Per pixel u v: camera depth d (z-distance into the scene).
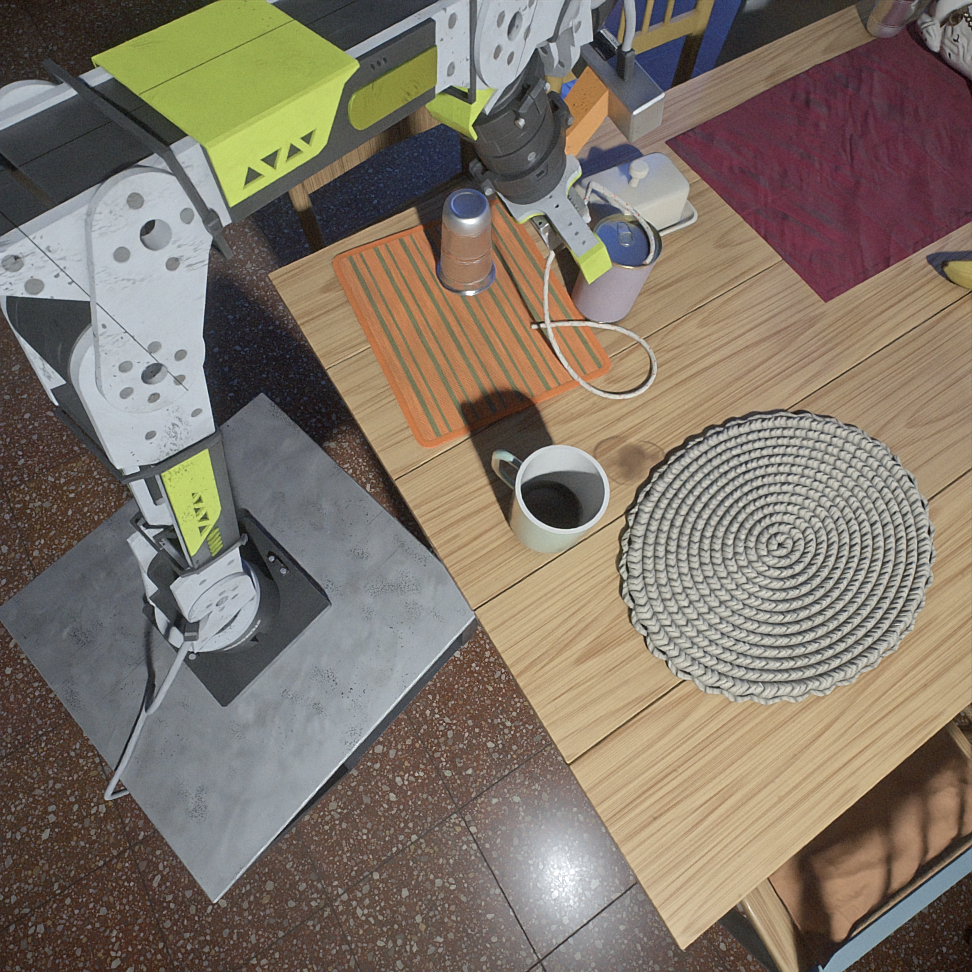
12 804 1.098
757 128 0.733
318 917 1.039
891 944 1.035
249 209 0.215
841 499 0.541
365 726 0.528
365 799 1.108
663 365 0.604
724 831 0.450
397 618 0.564
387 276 0.637
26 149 0.182
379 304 0.623
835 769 0.467
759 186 0.697
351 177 1.695
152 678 0.541
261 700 0.535
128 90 0.198
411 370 0.594
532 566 0.525
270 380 1.442
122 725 0.526
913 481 0.552
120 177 0.172
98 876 1.058
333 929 1.033
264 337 1.488
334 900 1.049
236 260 1.578
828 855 0.670
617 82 0.354
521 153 0.353
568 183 0.397
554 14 0.279
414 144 1.747
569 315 0.621
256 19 0.215
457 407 0.579
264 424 0.639
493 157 0.359
